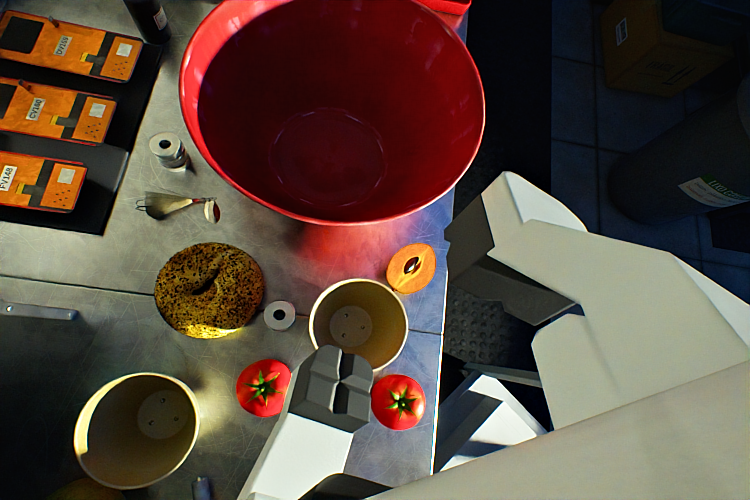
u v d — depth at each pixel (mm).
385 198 470
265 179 459
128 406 383
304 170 486
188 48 342
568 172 1571
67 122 438
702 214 1617
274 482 87
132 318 419
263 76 447
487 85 1617
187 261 406
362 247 477
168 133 433
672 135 1306
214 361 420
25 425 380
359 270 469
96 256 429
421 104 459
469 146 371
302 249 465
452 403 1141
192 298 403
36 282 414
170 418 396
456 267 58
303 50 452
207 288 427
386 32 433
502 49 1677
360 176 495
